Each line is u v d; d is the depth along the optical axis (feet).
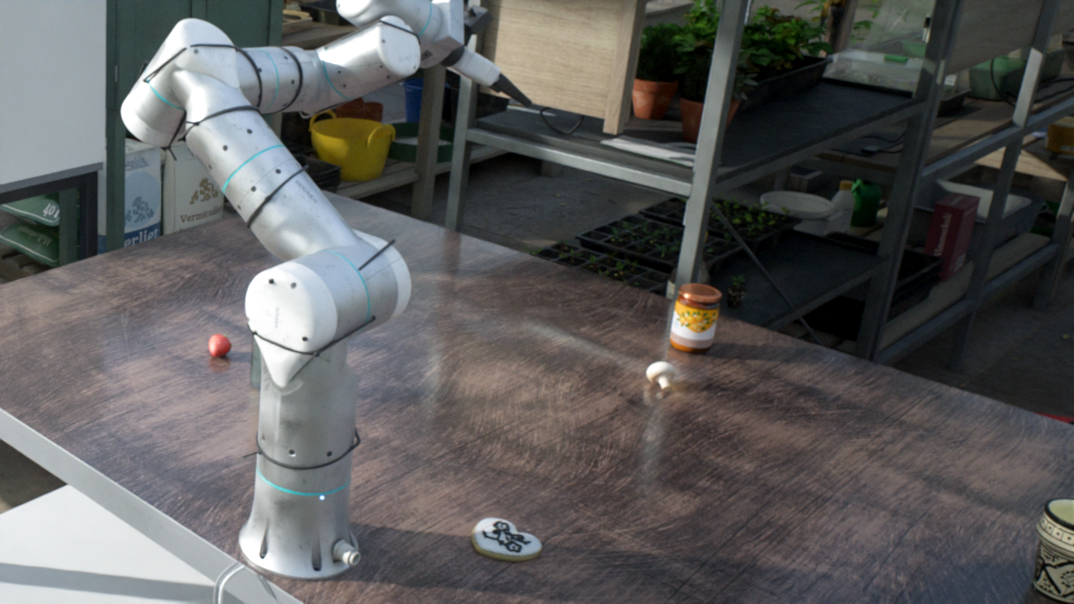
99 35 10.585
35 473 10.955
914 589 5.213
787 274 10.090
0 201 10.540
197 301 8.134
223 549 5.551
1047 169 13.716
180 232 9.348
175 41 5.645
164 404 6.824
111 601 8.022
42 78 10.367
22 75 10.242
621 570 5.365
